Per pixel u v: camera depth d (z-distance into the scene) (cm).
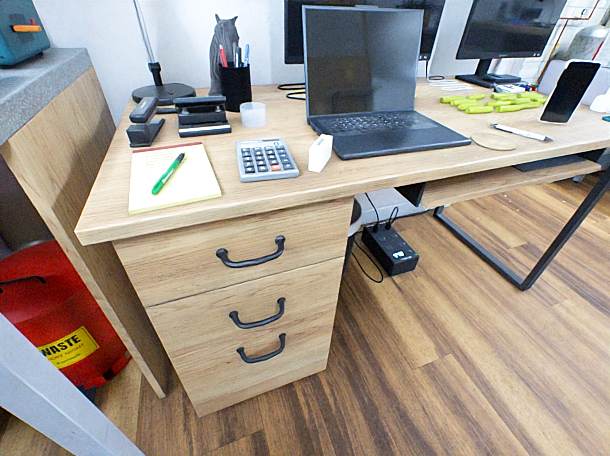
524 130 70.8
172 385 91.6
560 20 374.6
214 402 79.6
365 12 64.0
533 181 72.9
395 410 88.3
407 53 70.6
